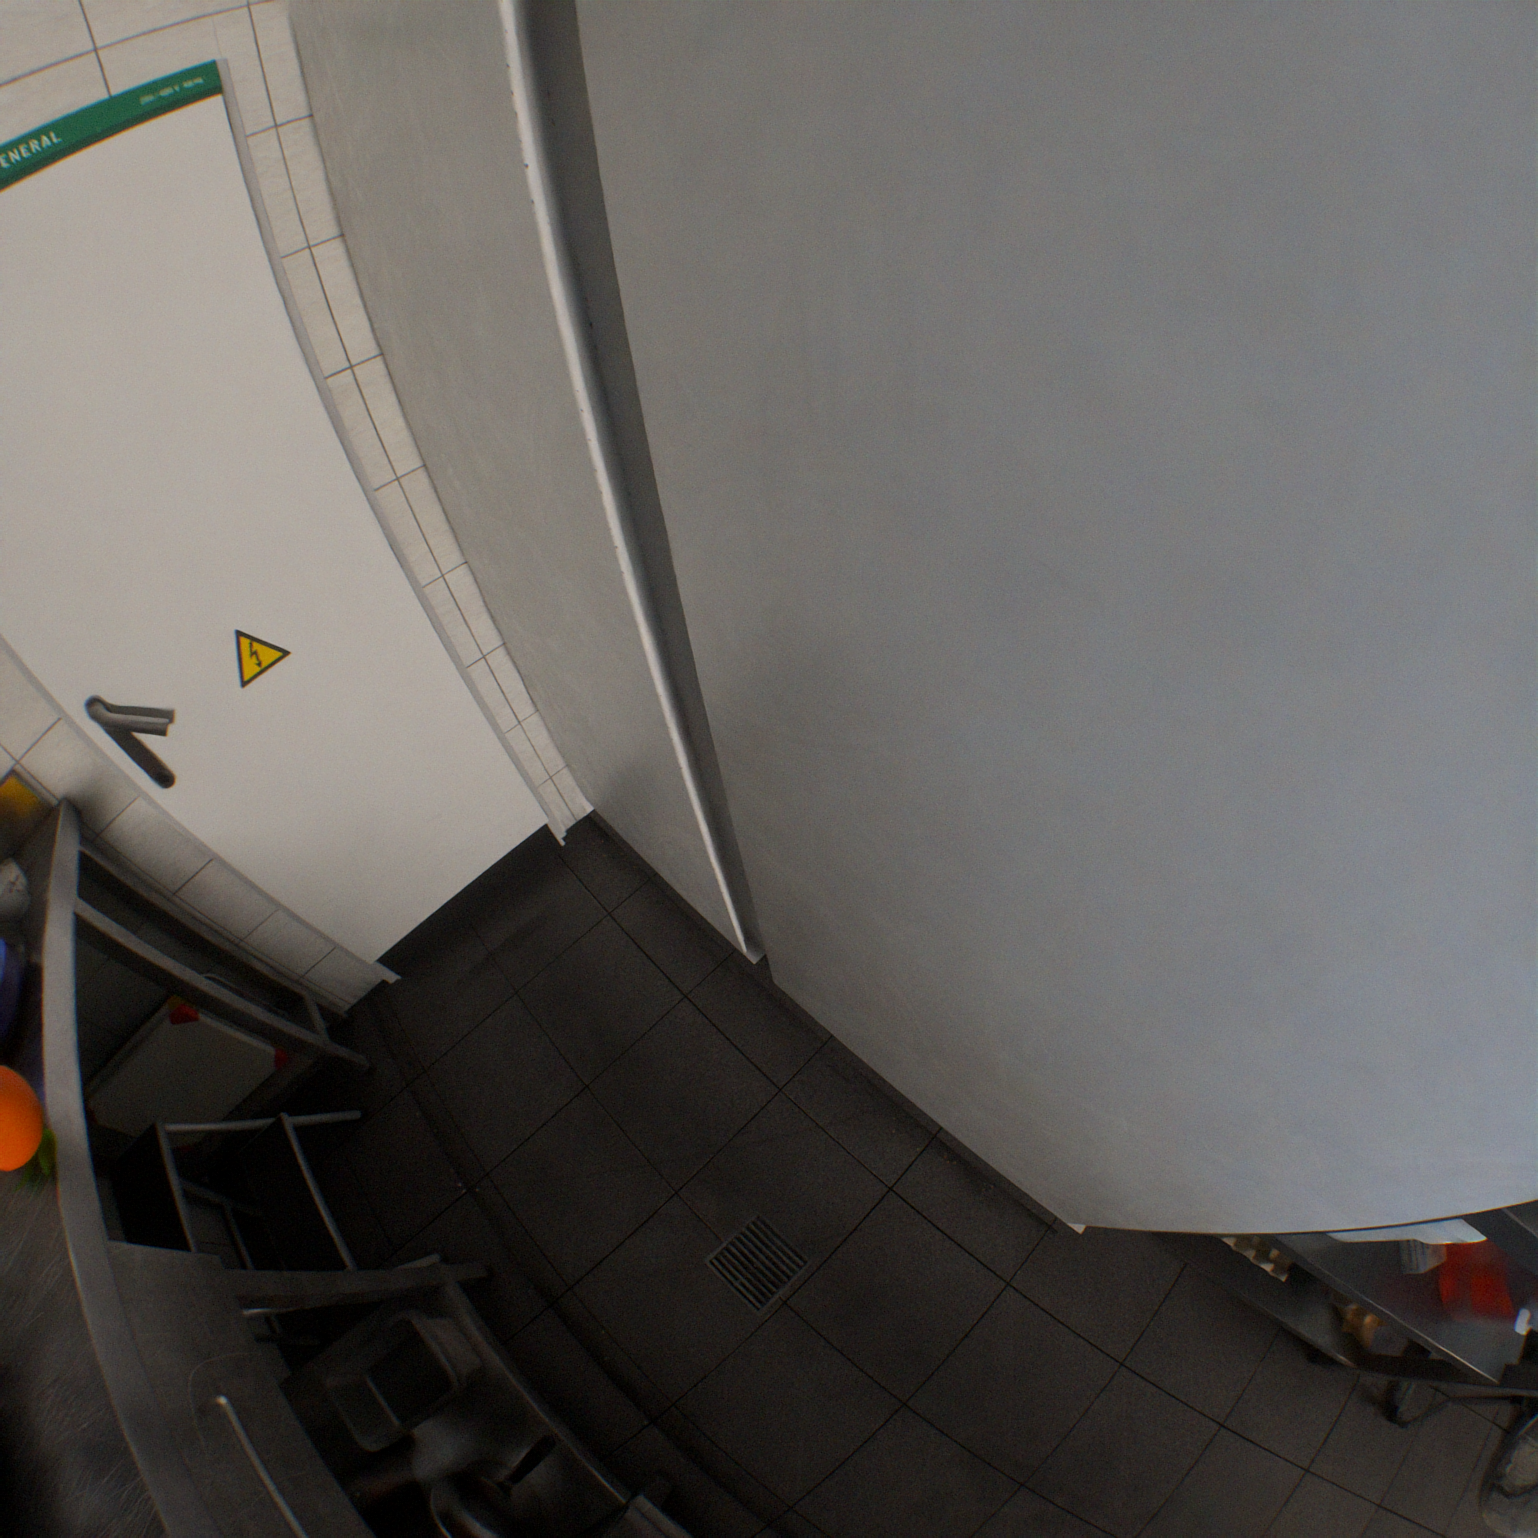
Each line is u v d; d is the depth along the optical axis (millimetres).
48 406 272
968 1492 594
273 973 967
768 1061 1154
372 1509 347
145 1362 171
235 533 576
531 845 1400
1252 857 213
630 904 1397
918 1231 928
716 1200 981
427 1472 480
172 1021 686
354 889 1033
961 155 122
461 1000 1242
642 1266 898
